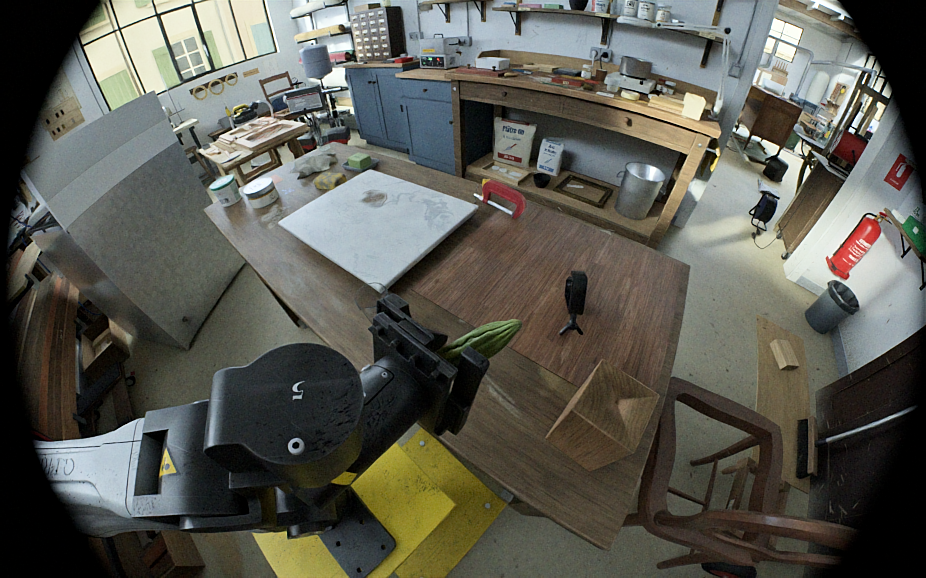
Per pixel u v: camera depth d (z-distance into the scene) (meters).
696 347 1.285
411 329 0.209
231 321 1.440
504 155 2.210
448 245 0.684
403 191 0.784
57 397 0.522
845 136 1.055
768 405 1.023
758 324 1.340
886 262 0.887
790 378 1.094
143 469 0.105
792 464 0.819
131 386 1.109
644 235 1.617
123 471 0.096
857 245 1.048
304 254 0.675
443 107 1.979
